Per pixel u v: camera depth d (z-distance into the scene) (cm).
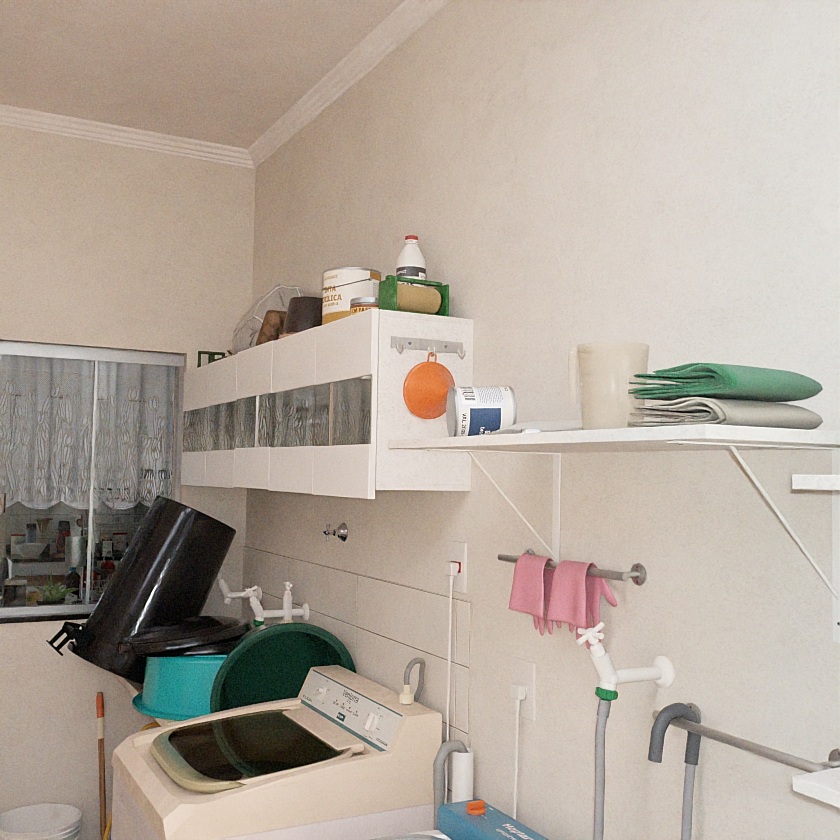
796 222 149.9
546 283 209.3
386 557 274.0
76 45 298.0
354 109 308.2
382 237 285.3
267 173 384.4
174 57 305.3
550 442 144.7
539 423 161.1
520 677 210.4
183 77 320.8
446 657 239.5
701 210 168.4
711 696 161.6
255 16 276.7
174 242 381.3
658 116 179.4
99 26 284.9
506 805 214.7
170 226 380.8
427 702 247.2
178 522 338.7
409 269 248.5
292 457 266.4
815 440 125.5
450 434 190.0
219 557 347.6
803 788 114.6
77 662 358.0
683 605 168.3
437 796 219.1
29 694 349.8
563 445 152.5
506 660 217.1
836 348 142.4
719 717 159.8
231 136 376.7
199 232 386.3
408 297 232.4
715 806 159.8
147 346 374.7
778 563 150.3
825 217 145.2
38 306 356.4
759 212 156.7
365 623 282.6
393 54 283.8
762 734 151.7
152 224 377.5
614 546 185.5
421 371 224.6
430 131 260.8
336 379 240.7
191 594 339.4
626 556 182.3
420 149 265.7
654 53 181.1
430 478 229.0
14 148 354.5
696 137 170.3
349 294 265.6
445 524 244.5
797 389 129.4
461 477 233.0
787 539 149.0
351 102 310.7
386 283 233.2
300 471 260.4
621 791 180.7
